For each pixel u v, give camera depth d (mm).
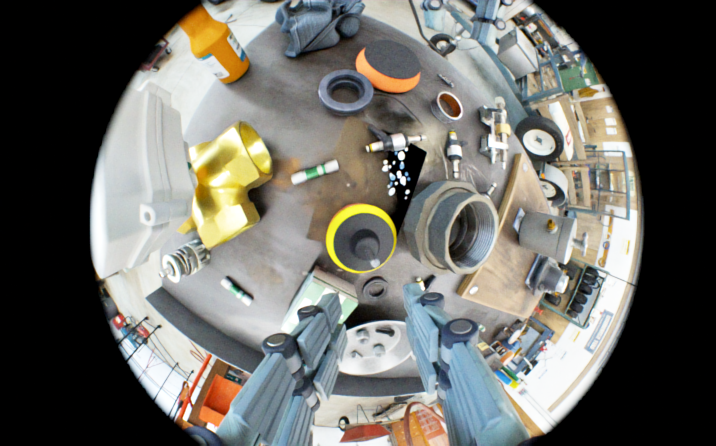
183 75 439
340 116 164
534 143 871
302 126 158
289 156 163
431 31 826
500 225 223
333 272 199
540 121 630
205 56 51
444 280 239
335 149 172
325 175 175
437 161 198
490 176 222
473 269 137
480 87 1045
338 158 174
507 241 235
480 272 231
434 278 220
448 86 178
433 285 236
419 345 73
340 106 139
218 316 175
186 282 153
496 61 652
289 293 193
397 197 196
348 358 216
